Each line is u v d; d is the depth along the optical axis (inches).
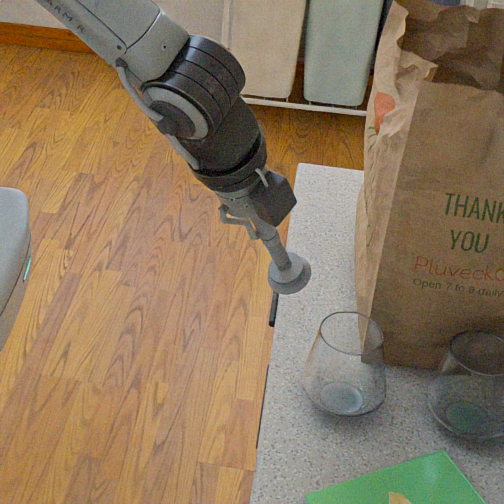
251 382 94.70
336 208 57.64
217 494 83.09
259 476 40.36
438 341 44.99
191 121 30.05
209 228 116.53
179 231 115.77
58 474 84.26
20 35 157.59
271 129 137.78
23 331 99.70
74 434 88.19
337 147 134.17
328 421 43.13
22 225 41.64
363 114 133.17
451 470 40.55
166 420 90.06
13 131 134.50
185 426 89.53
